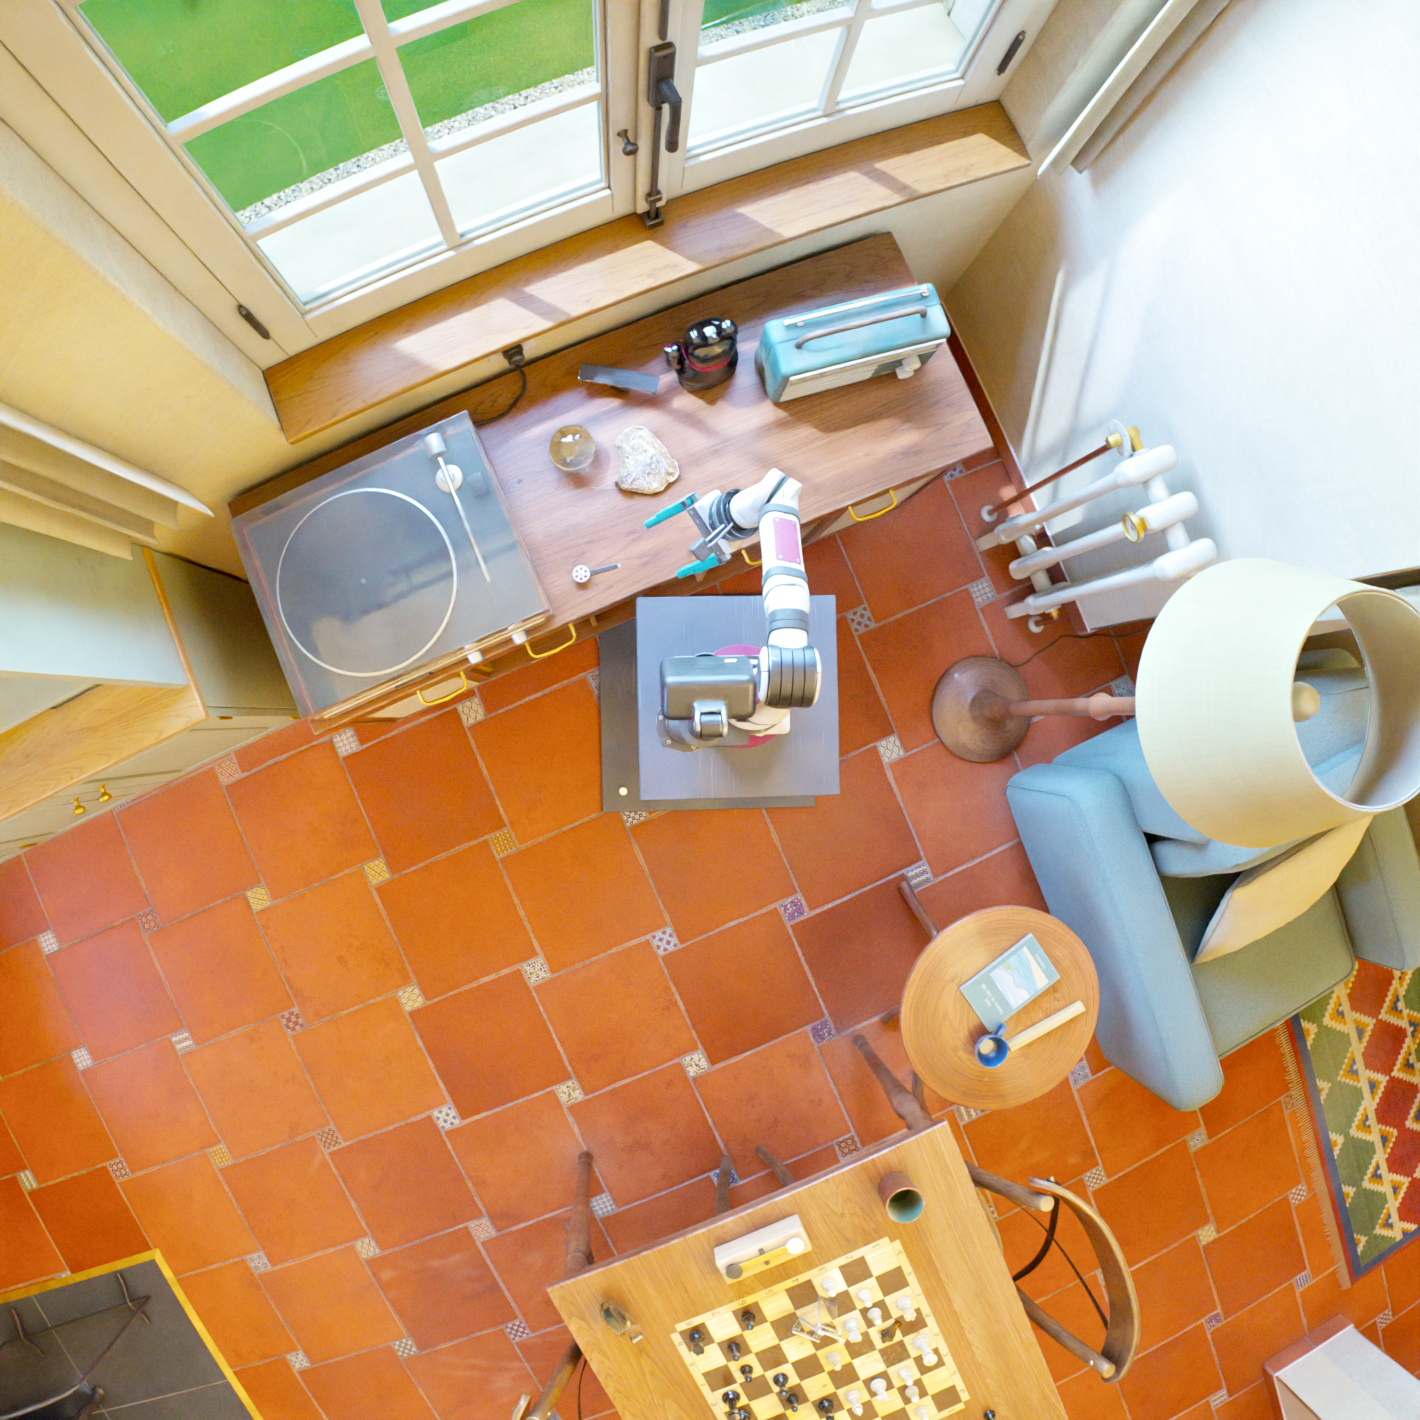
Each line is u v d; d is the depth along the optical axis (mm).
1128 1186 2728
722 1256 1863
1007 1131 2705
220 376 1380
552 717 2637
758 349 1834
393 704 2007
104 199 1010
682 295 1889
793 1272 1919
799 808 2676
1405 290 1181
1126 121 1536
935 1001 2127
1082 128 1574
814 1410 1918
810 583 2685
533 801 2631
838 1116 2673
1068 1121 2717
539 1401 1807
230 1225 2556
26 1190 2512
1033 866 2517
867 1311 1928
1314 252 1318
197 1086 2557
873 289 1913
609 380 1827
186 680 1808
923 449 1914
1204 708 1273
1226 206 1454
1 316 956
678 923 2652
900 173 1722
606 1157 2631
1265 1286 2760
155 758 2043
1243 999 2311
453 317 1667
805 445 1899
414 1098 2599
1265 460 1661
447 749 2619
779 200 1706
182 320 1262
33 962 2529
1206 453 1827
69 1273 2515
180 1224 2545
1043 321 2194
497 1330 2602
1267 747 1181
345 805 2598
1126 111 1518
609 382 1826
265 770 2585
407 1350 2584
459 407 1858
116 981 2546
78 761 1799
